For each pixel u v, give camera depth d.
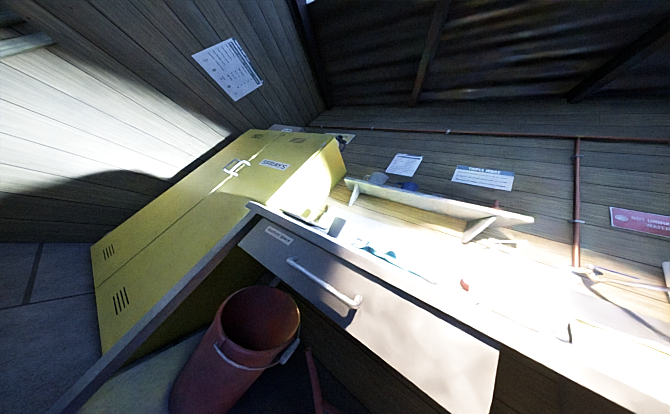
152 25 0.684
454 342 0.176
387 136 1.269
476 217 0.643
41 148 0.615
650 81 0.869
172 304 0.327
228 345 0.320
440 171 0.930
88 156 0.710
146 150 0.849
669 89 0.866
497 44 0.951
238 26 0.913
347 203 0.977
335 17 1.130
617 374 0.147
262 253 0.315
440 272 0.396
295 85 1.412
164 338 0.496
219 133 1.098
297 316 0.502
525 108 1.043
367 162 1.150
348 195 1.013
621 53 0.797
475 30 0.942
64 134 0.639
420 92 1.339
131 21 0.641
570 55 0.883
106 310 0.489
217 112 1.030
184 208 0.717
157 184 0.955
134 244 0.656
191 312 0.539
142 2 0.641
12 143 0.568
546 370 0.440
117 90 0.690
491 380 0.154
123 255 0.632
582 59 0.894
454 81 1.212
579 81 0.978
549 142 0.849
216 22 0.835
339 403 0.459
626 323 0.441
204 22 0.801
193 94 0.895
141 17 0.654
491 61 1.025
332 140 0.761
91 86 0.637
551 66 0.961
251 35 0.982
